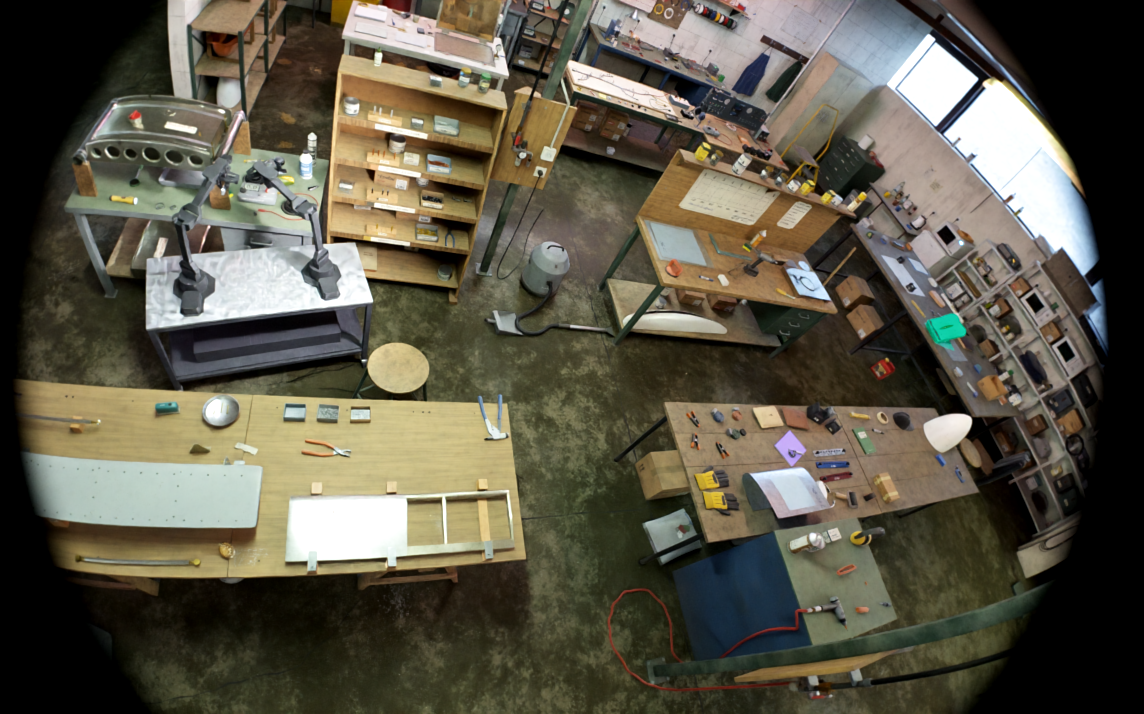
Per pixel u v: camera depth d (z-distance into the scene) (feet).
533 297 13.618
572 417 11.772
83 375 7.965
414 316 11.712
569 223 16.256
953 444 12.241
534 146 10.304
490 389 11.343
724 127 20.037
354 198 9.513
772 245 14.842
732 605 8.664
